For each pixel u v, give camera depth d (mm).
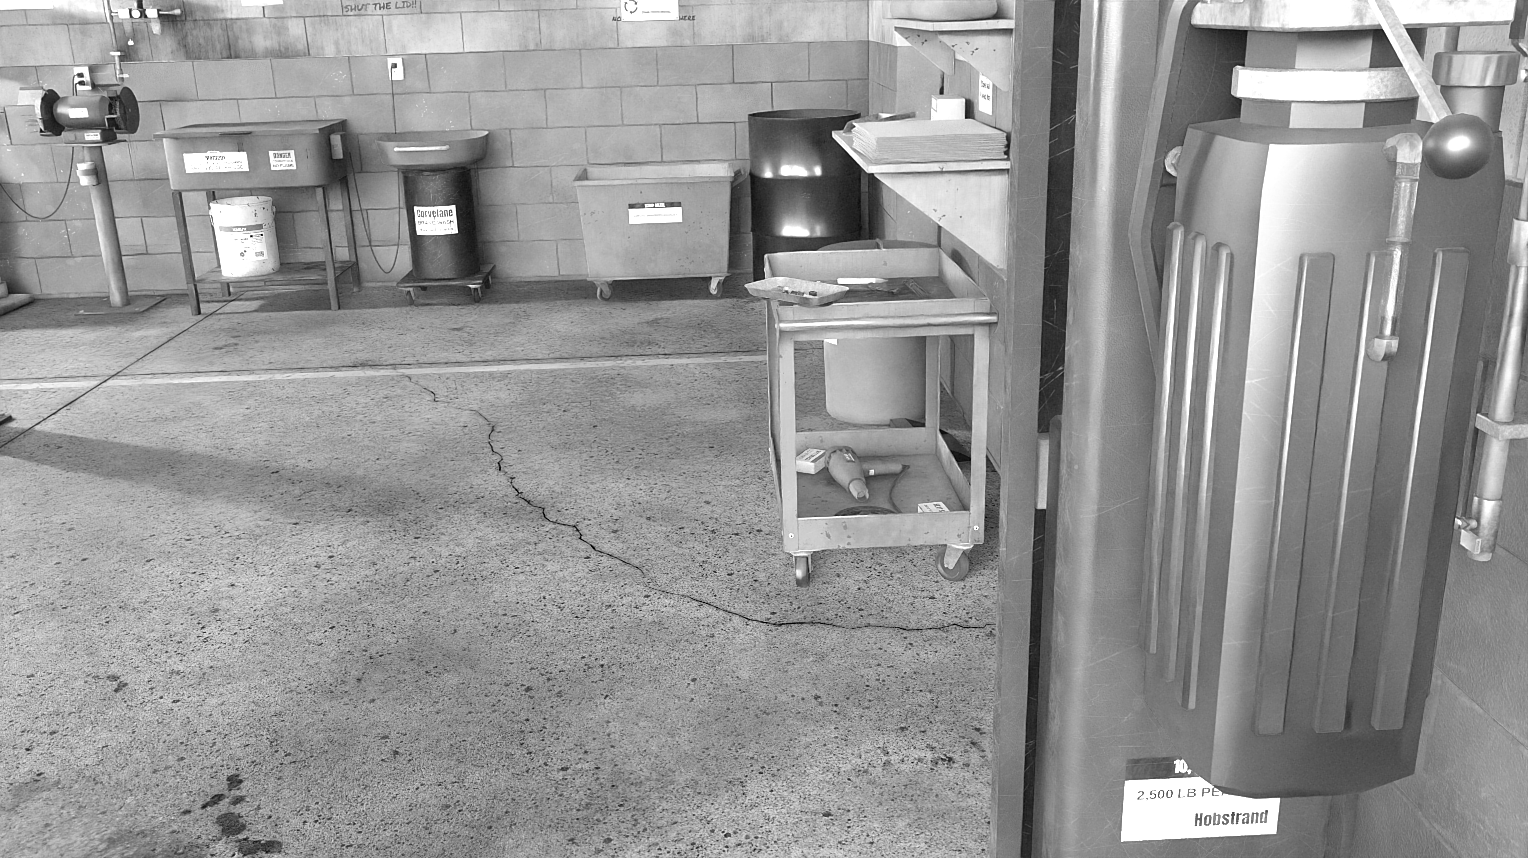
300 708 2835
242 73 6804
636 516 3843
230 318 6527
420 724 2757
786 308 3056
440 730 2732
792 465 3177
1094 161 1059
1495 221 869
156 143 6895
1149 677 1106
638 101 6931
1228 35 995
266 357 5760
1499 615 1471
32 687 2959
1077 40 1312
